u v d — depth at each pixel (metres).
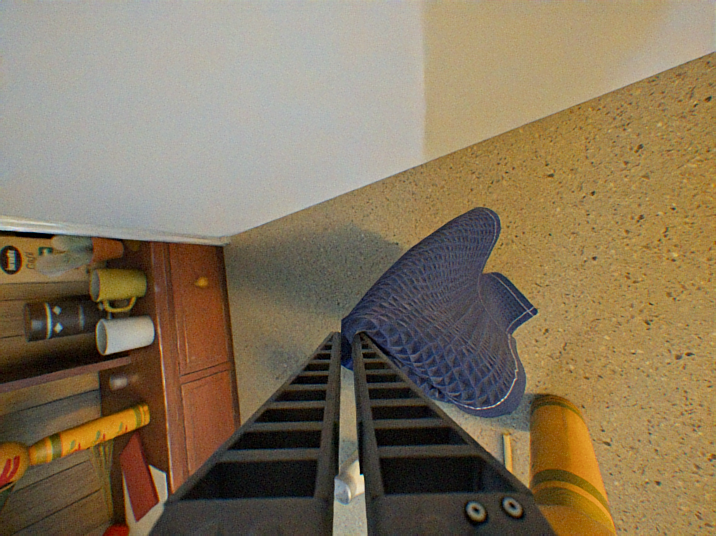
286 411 0.073
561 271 0.357
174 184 0.419
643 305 0.317
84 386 0.930
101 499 0.928
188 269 0.791
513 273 0.387
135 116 0.270
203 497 0.053
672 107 0.302
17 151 0.301
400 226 0.480
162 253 0.726
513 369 0.174
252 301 0.714
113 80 0.227
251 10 0.186
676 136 0.301
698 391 0.296
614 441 0.334
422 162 0.450
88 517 0.898
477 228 0.245
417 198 0.462
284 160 0.388
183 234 0.678
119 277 0.679
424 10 0.201
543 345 0.370
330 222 0.565
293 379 0.088
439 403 0.449
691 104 0.294
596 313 0.339
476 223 0.247
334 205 0.559
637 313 0.320
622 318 0.327
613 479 0.335
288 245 0.635
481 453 0.056
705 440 0.295
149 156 0.339
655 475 0.316
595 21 0.230
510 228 0.388
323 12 0.194
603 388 0.338
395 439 0.066
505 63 0.262
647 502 0.320
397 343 0.127
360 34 0.213
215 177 0.412
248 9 0.186
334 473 0.068
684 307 0.300
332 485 0.059
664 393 0.310
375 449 0.058
